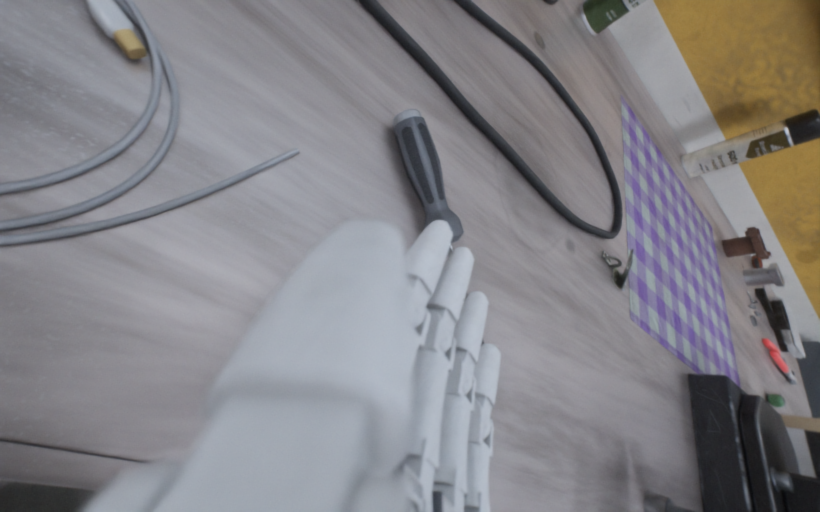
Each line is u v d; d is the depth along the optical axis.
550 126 0.435
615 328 0.418
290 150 0.201
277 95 0.207
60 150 0.141
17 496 0.641
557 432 0.301
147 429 0.138
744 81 0.751
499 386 0.269
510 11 0.440
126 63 0.162
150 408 0.140
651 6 0.680
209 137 0.178
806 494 0.433
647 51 0.751
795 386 1.161
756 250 0.882
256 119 0.196
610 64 0.667
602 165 0.517
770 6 0.632
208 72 0.185
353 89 0.246
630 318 0.452
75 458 0.124
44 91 0.142
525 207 0.354
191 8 0.187
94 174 0.146
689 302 0.628
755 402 0.495
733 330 0.794
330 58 0.239
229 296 0.167
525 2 0.477
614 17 0.606
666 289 0.566
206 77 0.184
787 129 0.718
